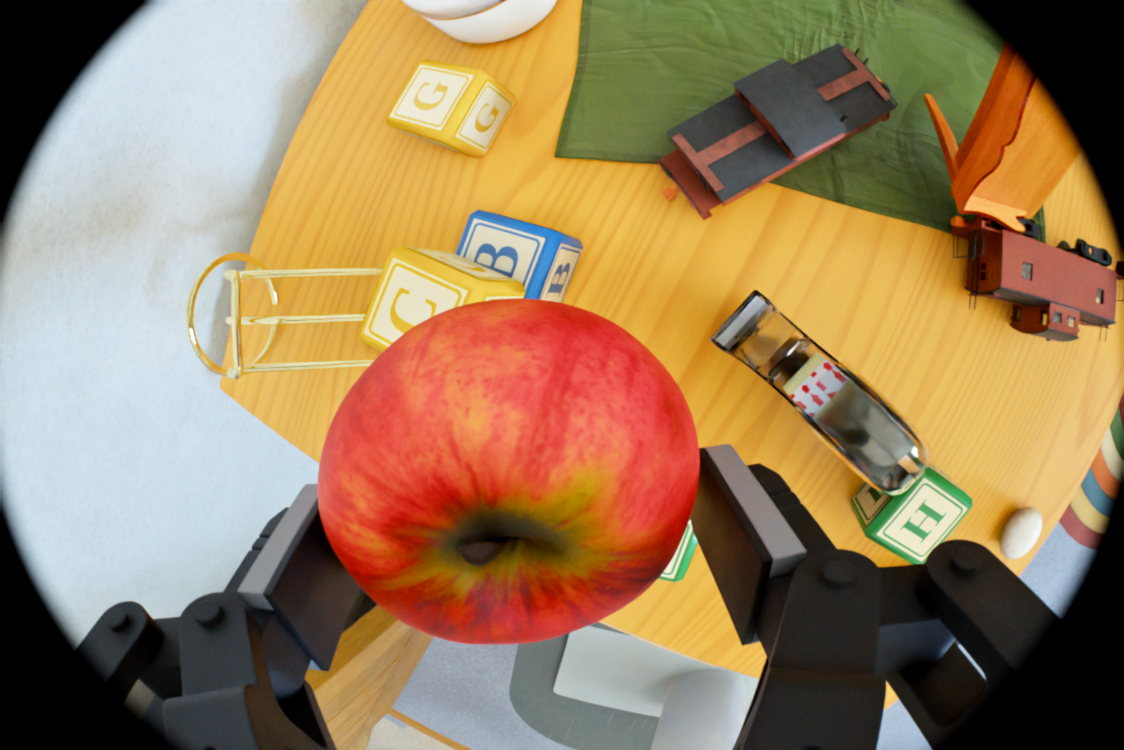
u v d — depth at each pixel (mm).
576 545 65
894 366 194
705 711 392
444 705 1020
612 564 69
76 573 239
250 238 324
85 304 209
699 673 461
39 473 198
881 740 694
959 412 185
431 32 233
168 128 206
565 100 219
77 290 199
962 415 185
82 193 173
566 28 212
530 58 220
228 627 50
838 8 167
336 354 279
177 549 368
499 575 72
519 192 233
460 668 970
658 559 73
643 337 227
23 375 174
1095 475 506
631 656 491
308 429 296
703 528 90
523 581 72
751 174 165
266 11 208
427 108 198
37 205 145
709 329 218
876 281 191
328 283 274
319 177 267
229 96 233
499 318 74
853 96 143
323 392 287
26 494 186
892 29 160
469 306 82
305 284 280
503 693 950
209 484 391
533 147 228
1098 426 153
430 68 194
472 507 61
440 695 1014
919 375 190
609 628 497
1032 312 149
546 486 60
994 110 97
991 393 178
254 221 318
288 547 71
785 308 206
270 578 63
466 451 60
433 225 249
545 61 218
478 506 61
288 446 493
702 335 219
